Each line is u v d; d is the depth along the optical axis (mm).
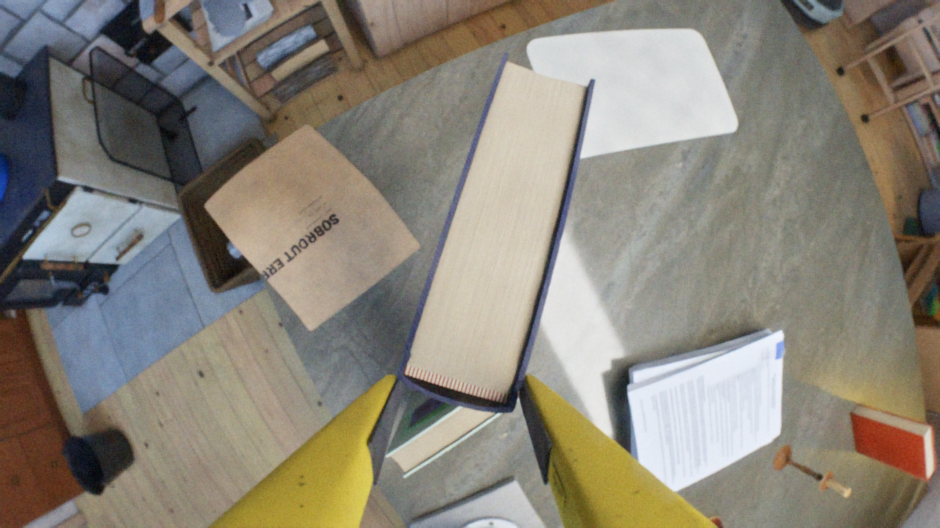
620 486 70
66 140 687
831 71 1564
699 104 608
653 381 522
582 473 77
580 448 88
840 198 615
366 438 94
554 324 580
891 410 595
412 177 585
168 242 1386
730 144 608
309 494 66
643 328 584
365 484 84
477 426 355
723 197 602
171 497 1316
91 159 784
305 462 77
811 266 603
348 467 79
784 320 594
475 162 156
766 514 572
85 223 822
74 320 1338
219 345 1377
